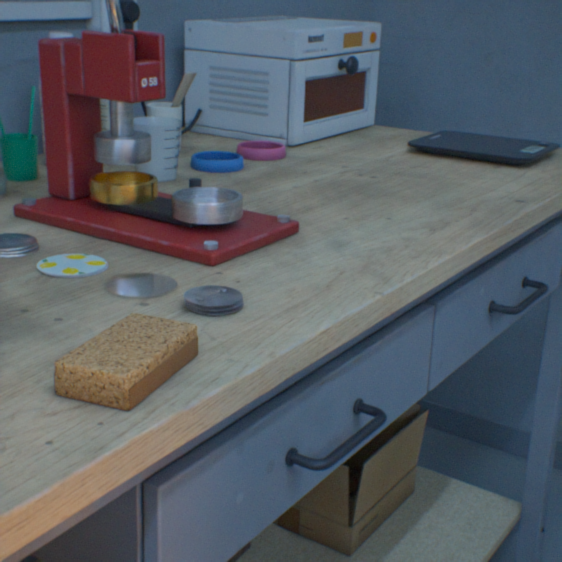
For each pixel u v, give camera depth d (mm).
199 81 1654
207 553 761
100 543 737
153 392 673
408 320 1020
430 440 2417
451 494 1852
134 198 1077
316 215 1161
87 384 648
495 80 2132
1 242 974
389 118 2310
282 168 1422
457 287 1130
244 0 1838
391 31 2245
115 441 604
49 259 950
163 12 1649
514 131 2138
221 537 774
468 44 2146
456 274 1141
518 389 2312
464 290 1140
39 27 1426
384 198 1256
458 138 1608
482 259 1208
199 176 1352
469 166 1471
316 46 1570
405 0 2205
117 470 601
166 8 1654
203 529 748
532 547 1808
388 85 2288
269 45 1549
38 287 879
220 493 757
